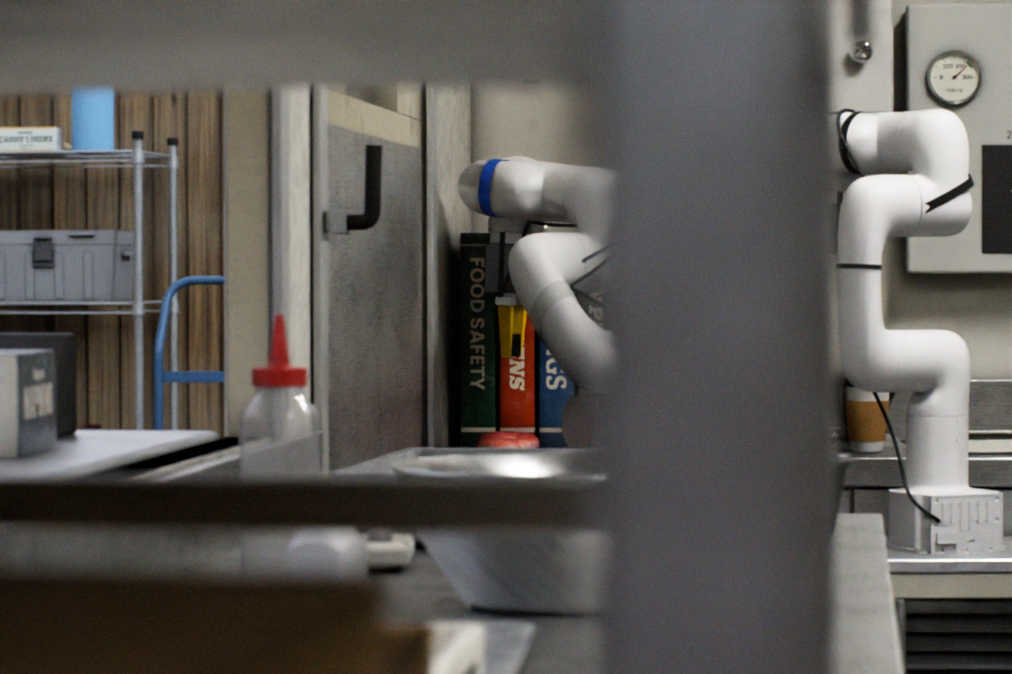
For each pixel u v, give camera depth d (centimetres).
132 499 109.5
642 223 33.0
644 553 33.0
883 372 374.1
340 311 335.7
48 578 63.7
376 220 325.7
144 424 861.4
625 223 33.0
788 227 32.8
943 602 402.9
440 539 218.1
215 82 106.2
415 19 79.8
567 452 258.3
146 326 860.9
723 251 32.9
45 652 51.2
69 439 280.7
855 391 408.7
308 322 315.3
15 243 820.1
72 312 813.4
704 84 32.9
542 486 107.7
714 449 32.9
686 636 33.0
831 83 105.7
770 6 32.8
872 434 408.8
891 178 376.0
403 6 75.8
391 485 108.4
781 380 32.8
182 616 56.8
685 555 33.0
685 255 32.9
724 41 32.8
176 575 64.3
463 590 220.6
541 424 421.7
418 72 101.2
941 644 402.7
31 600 59.2
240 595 60.6
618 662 33.1
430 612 220.9
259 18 79.3
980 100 433.4
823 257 105.8
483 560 216.1
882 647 199.1
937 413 377.1
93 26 81.6
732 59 32.8
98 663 50.0
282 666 54.5
